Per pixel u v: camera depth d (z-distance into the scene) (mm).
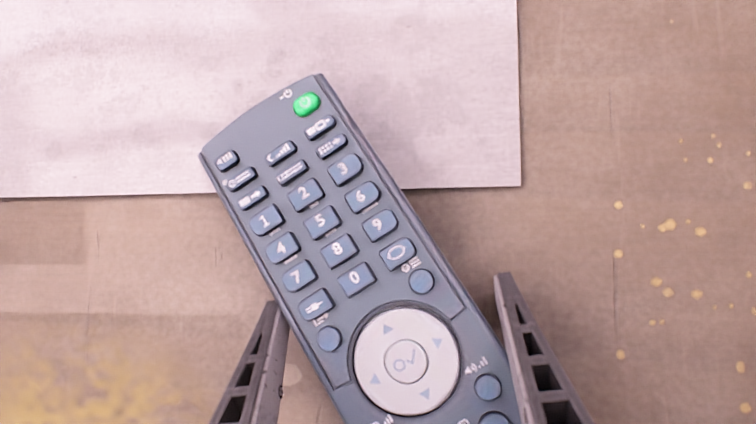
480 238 191
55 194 214
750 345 176
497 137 192
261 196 179
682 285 181
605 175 187
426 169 194
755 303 177
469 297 169
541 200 190
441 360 167
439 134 195
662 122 187
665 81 188
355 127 179
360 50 202
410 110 197
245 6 210
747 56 185
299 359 196
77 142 215
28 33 223
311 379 195
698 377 177
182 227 208
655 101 188
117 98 214
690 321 179
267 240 179
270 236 179
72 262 213
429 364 168
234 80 208
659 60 189
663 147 186
